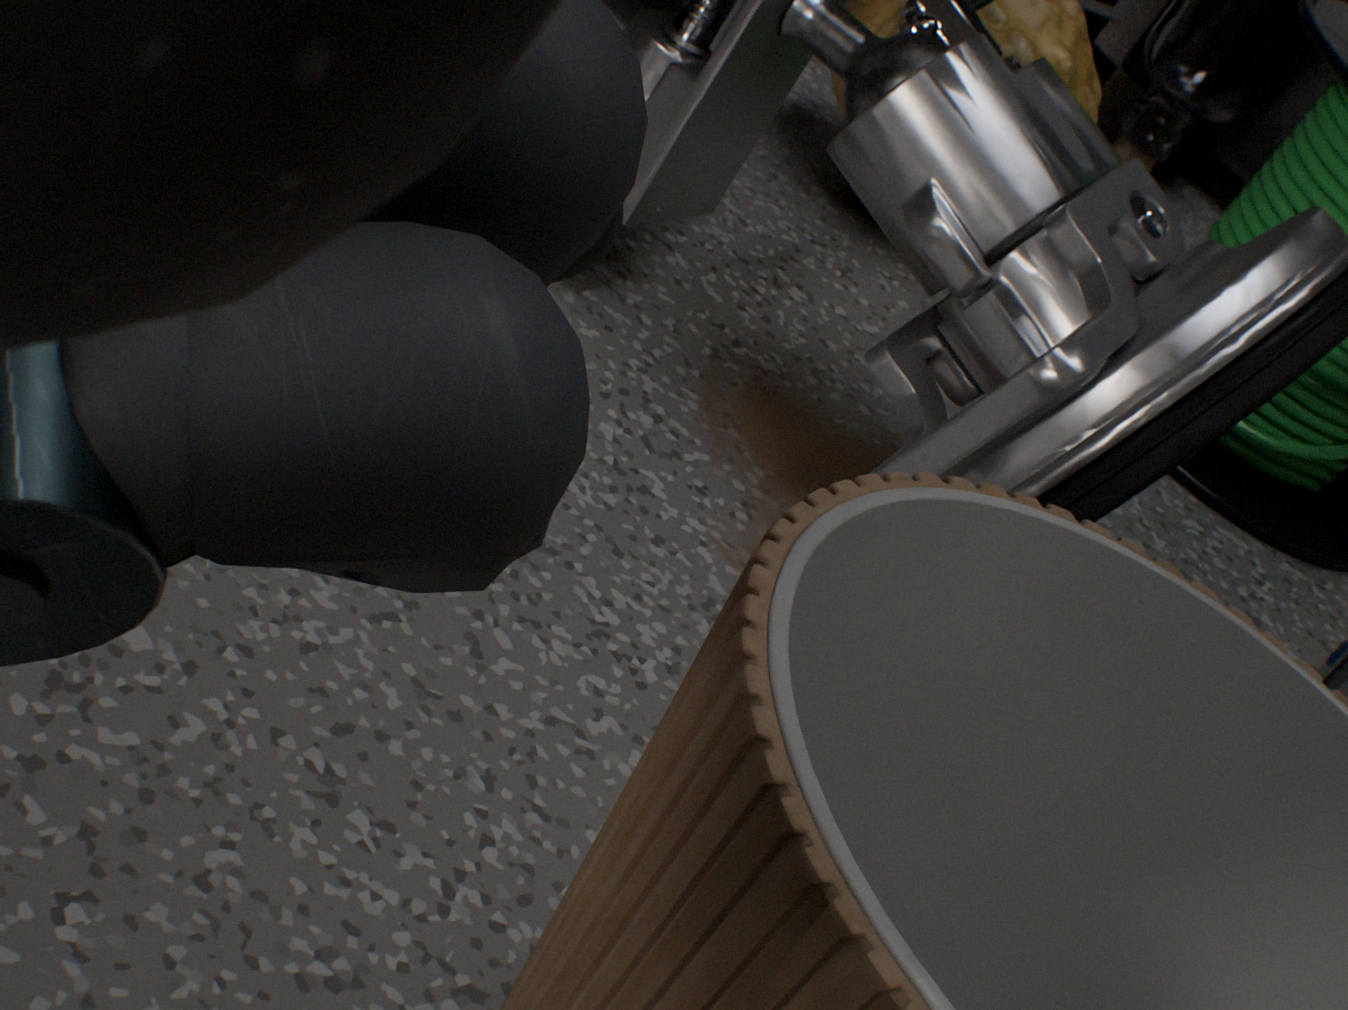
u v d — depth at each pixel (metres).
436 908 0.321
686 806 0.201
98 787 0.302
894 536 0.239
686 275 0.505
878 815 0.269
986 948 0.276
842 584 0.238
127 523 0.081
